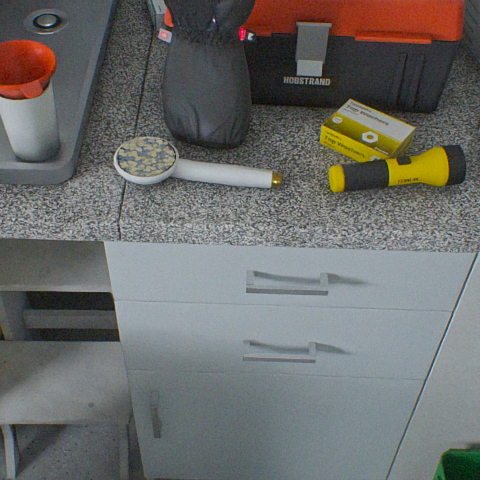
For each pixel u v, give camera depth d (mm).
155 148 966
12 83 940
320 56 988
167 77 946
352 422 1325
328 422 1328
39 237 941
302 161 1000
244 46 999
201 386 1245
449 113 1075
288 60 1013
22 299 1657
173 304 1074
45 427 1707
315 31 961
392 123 1008
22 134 941
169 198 947
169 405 1297
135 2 1261
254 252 983
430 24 961
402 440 1377
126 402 1497
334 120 1010
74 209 931
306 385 1234
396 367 1185
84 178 969
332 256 985
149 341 1148
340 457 1431
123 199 947
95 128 1037
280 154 1008
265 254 985
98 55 1103
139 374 1222
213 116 963
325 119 1061
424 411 1289
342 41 984
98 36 1135
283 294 1049
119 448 1610
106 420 1472
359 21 964
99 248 1469
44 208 931
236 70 915
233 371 1207
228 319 1099
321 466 1463
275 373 1208
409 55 995
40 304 1942
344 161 1001
